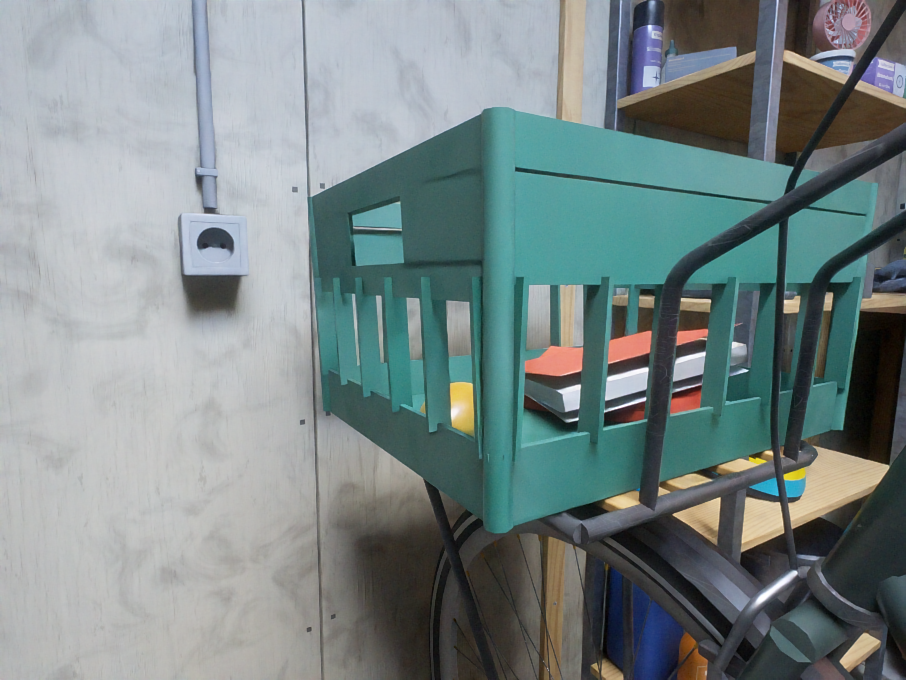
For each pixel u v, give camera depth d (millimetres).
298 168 672
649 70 889
